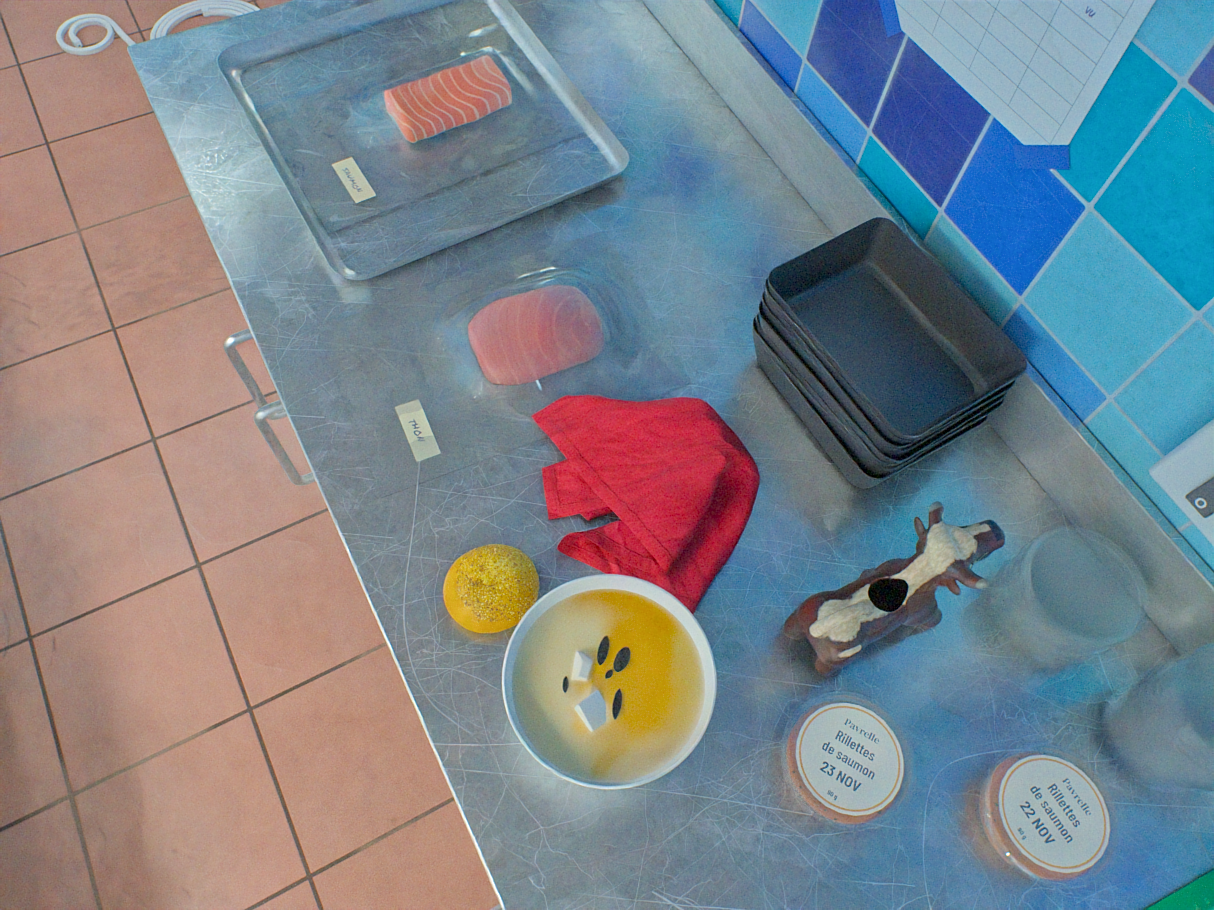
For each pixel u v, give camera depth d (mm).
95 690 1548
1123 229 628
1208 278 587
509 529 752
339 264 867
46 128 2138
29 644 1578
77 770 1488
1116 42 576
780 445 802
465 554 713
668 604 654
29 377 1825
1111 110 599
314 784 1495
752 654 713
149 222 2023
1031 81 645
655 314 862
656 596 657
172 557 1664
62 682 1551
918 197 801
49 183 2061
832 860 646
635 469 768
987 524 647
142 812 1463
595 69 1015
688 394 822
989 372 745
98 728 1519
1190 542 689
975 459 805
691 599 722
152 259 1976
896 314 784
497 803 653
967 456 806
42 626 1594
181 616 1614
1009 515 781
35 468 1733
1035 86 643
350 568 1671
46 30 2291
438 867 1446
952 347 765
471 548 742
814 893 635
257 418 909
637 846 644
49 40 2275
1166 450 673
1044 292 716
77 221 2015
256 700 1553
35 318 1891
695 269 889
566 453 775
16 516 1686
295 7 1038
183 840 1447
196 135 939
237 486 1736
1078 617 740
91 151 2112
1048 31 616
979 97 692
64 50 2262
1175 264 604
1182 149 567
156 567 1654
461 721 678
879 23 757
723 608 729
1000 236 733
